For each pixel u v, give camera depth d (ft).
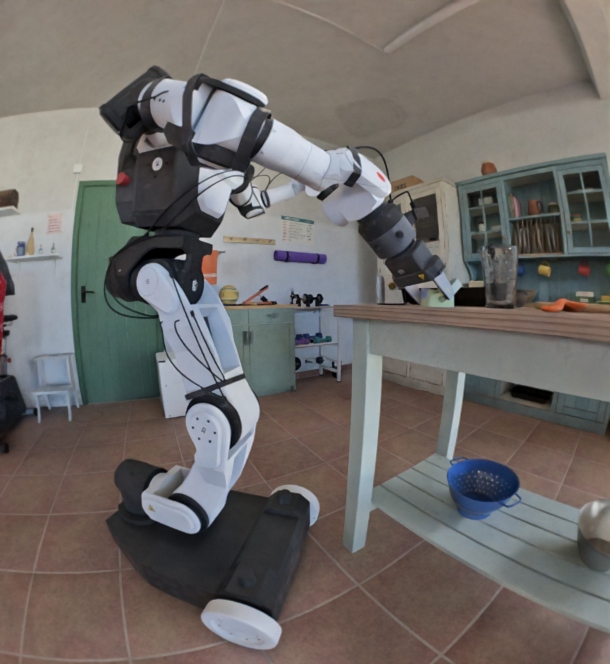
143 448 4.839
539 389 6.093
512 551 1.498
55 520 2.316
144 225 1.849
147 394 7.759
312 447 5.302
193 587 1.602
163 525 2.307
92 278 6.652
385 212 1.456
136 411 6.697
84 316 6.621
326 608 1.834
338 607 1.838
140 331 7.550
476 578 1.855
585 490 2.486
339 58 5.300
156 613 1.537
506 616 1.247
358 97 7.077
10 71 2.404
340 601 1.912
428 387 8.239
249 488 3.930
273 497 2.846
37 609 0.950
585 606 0.620
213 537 2.254
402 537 2.752
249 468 4.513
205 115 1.000
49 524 2.196
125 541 1.941
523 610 1.223
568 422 4.532
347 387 9.227
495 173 6.078
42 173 5.249
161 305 1.846
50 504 2.573
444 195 7.095
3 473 2.738
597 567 0.821
